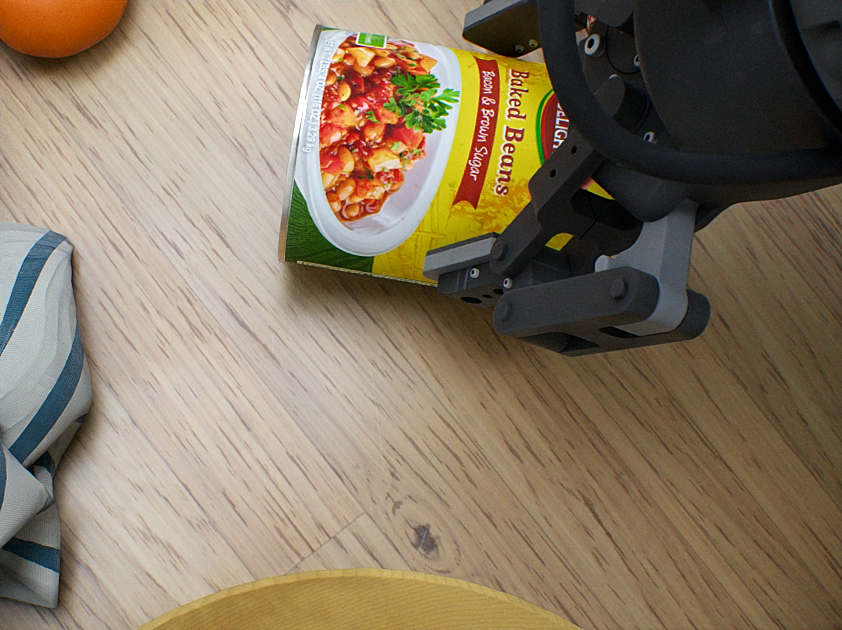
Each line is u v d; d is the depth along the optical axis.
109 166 0.542
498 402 0.526
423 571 0.516
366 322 0.532
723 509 0.519
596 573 0.516
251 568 0.517
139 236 0.538
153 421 0.526
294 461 0.523
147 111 0.546
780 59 0.328
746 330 0.530
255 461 0.523
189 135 0.544
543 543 0.518
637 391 0.527
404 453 0.523
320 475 0.522
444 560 0.517
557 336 0.426
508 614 0.453
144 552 0.518
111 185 0.541
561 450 0.523
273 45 0.550
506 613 0.453
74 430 0.516
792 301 0.532
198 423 0.526
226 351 0.530
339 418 0.526
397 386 0.528
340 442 0.524
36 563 0.496
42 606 0.515
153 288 0.534
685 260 0.388
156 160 0.543
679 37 0.351
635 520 0.519
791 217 0.538
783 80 0.330
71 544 0.519
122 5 0.532
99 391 0.528
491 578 0.516
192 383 0.528
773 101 0.336
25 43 0.527
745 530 0.518
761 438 0.523
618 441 0.524
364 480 0.522
